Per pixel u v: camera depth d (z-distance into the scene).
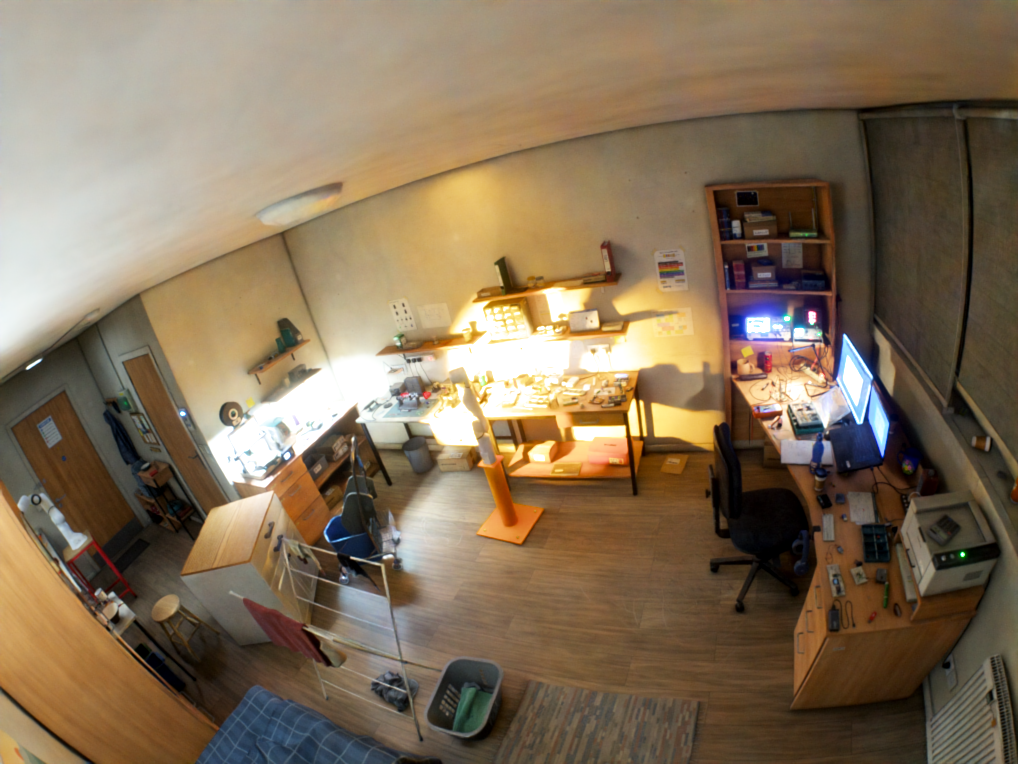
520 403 3.440
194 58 0.209
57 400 3.630
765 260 2.573
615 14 0.364
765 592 2.189
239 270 3.633
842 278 2.460
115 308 3.025
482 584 2.927
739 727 1.553
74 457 3.788
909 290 1.787
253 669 2.521
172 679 2.302
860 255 2.329
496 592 2.834
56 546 3.385
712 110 1.862
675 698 1.830
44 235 0.354
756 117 2.224
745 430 3.270
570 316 3.320
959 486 1.315
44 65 0.109
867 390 1.864
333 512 3.953
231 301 3.565
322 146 0.730
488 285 3.553
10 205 0.220
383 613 2.863
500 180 3.096
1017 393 0.856
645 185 2.745
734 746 1.475
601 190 2.875
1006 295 0.885
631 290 3.144
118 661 1.284
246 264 3.700
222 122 0.368
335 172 1.181
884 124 1.603
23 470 3.141
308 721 1.588
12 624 0.883
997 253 0.900
